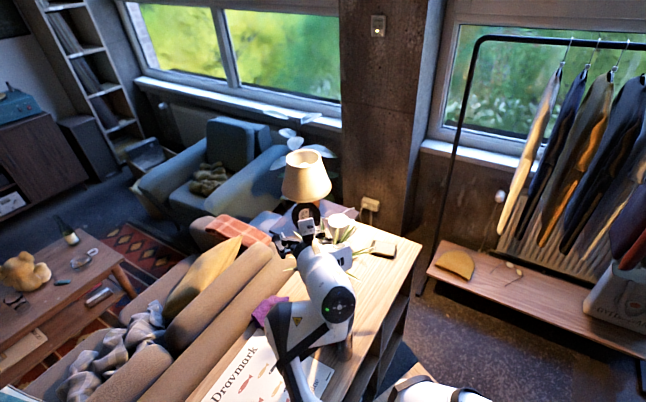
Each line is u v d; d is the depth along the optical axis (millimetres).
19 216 3059
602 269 2026
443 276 2095
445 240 2584
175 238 2739
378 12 1744
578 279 2178
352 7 1800
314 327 658
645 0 1448
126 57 3548
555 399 1686
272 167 2148
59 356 1980
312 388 1028
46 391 1412
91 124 3196
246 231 1839
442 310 2107
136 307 1718
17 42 2921
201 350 1169
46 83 3165
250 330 1197
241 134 2495
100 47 3149
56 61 3046
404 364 1853
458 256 2180
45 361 1960
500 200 2039
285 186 1826
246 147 2521
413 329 2014
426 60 1837
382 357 1816
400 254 1449
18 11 2860
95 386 1357
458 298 2170
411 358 1877
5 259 2636
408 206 2499
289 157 1822
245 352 1128
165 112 3837
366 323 1197
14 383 1870
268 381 1051
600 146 1438
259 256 1444
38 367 1934
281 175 2390
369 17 1781
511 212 1540
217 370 1090
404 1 1652
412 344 1941
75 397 1294
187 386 1083
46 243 2760
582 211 1392
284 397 1012
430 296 2192
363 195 2520
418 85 1844
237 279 1351
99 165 3362
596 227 1405
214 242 1901
